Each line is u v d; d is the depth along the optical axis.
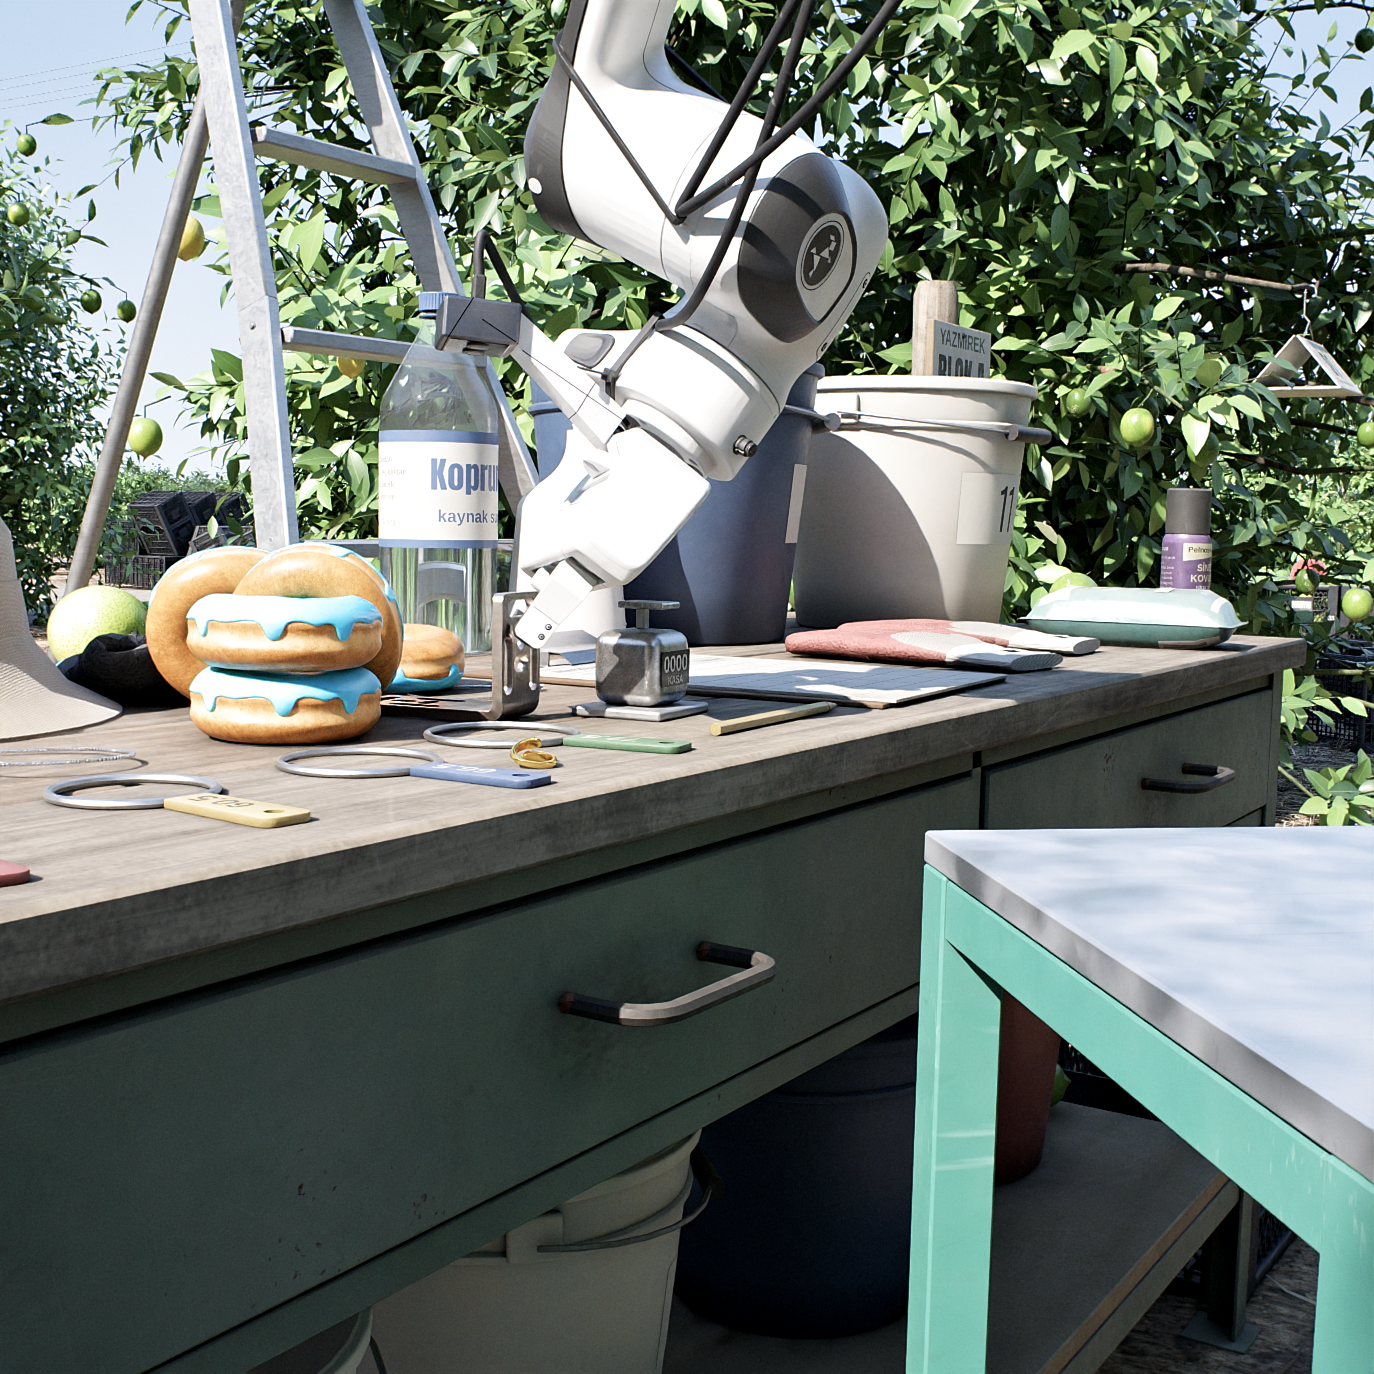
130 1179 0.540
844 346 5.006
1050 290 4.049
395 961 0.638
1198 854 0.764
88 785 0.685
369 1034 0.629
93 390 11.360
